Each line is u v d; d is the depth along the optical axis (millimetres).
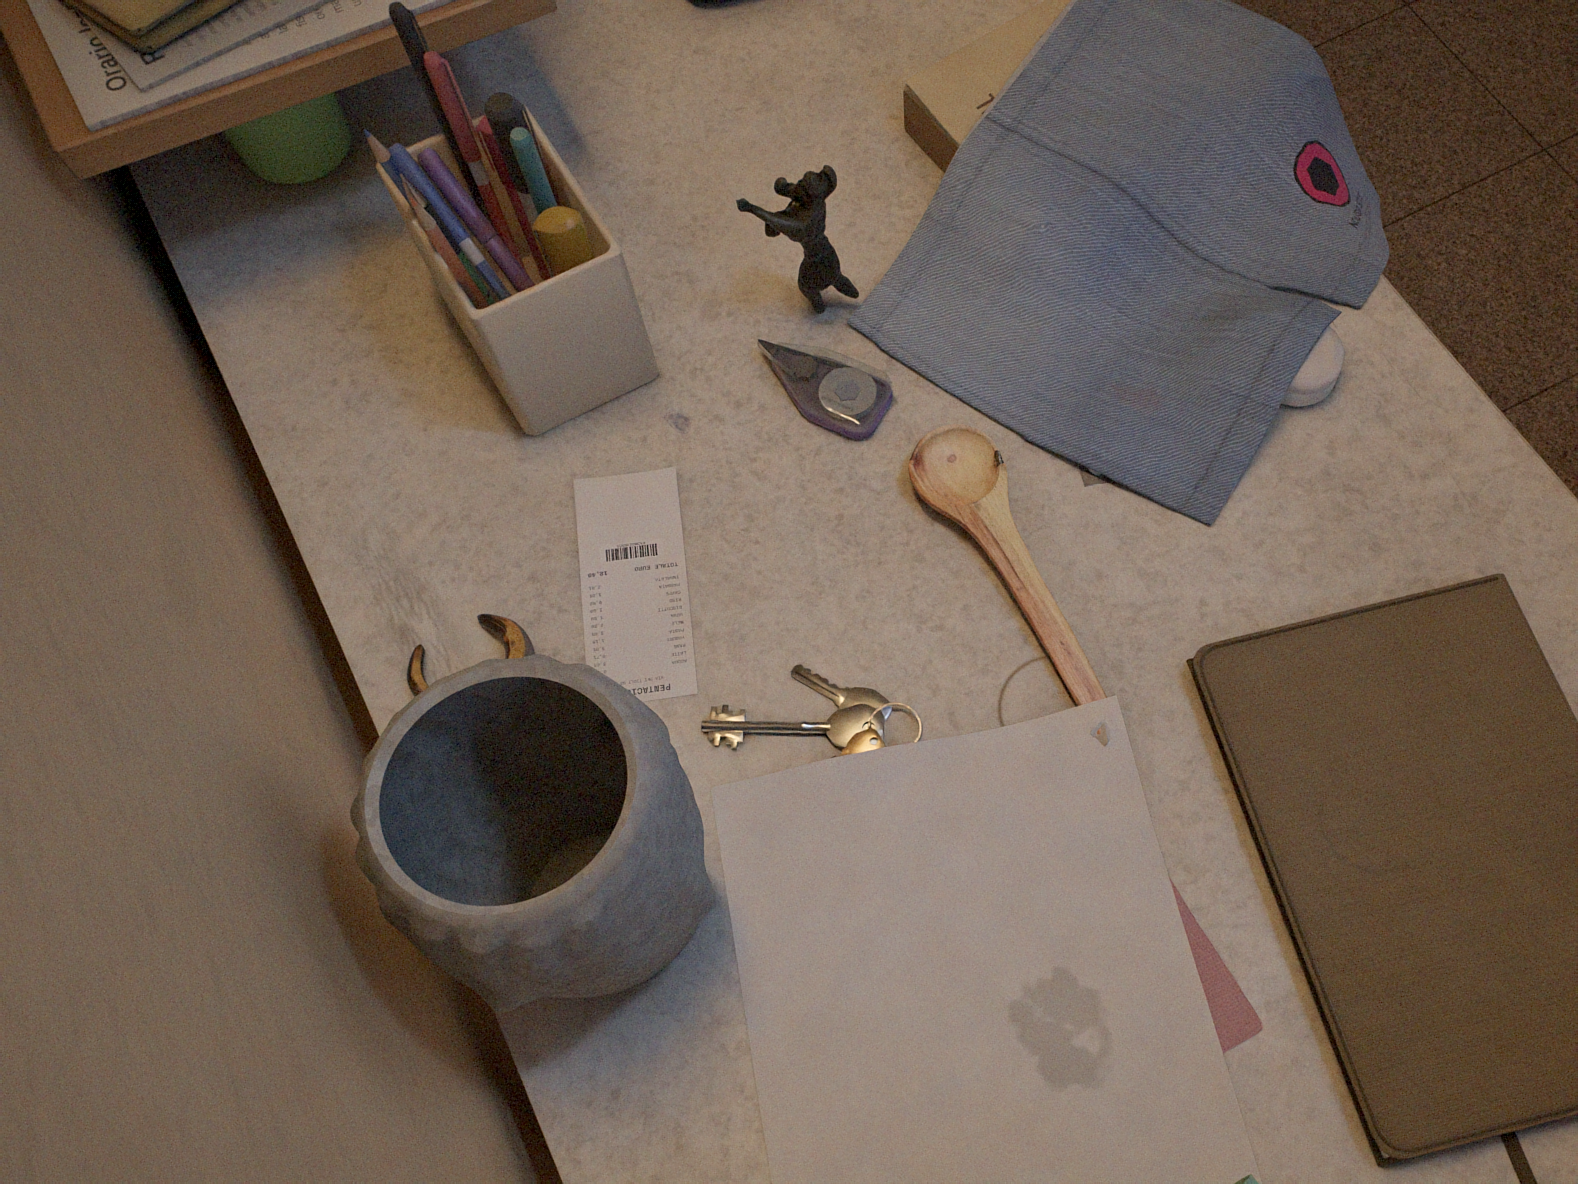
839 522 733
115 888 354
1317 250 797
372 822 487
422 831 556
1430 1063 602
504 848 616
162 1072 331
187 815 427
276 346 782
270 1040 403
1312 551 723
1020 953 637
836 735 678
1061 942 639
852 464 748
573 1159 606
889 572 721
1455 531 726
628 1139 609
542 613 713
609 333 720
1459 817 647
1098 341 774
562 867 646
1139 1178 599
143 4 669
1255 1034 622
